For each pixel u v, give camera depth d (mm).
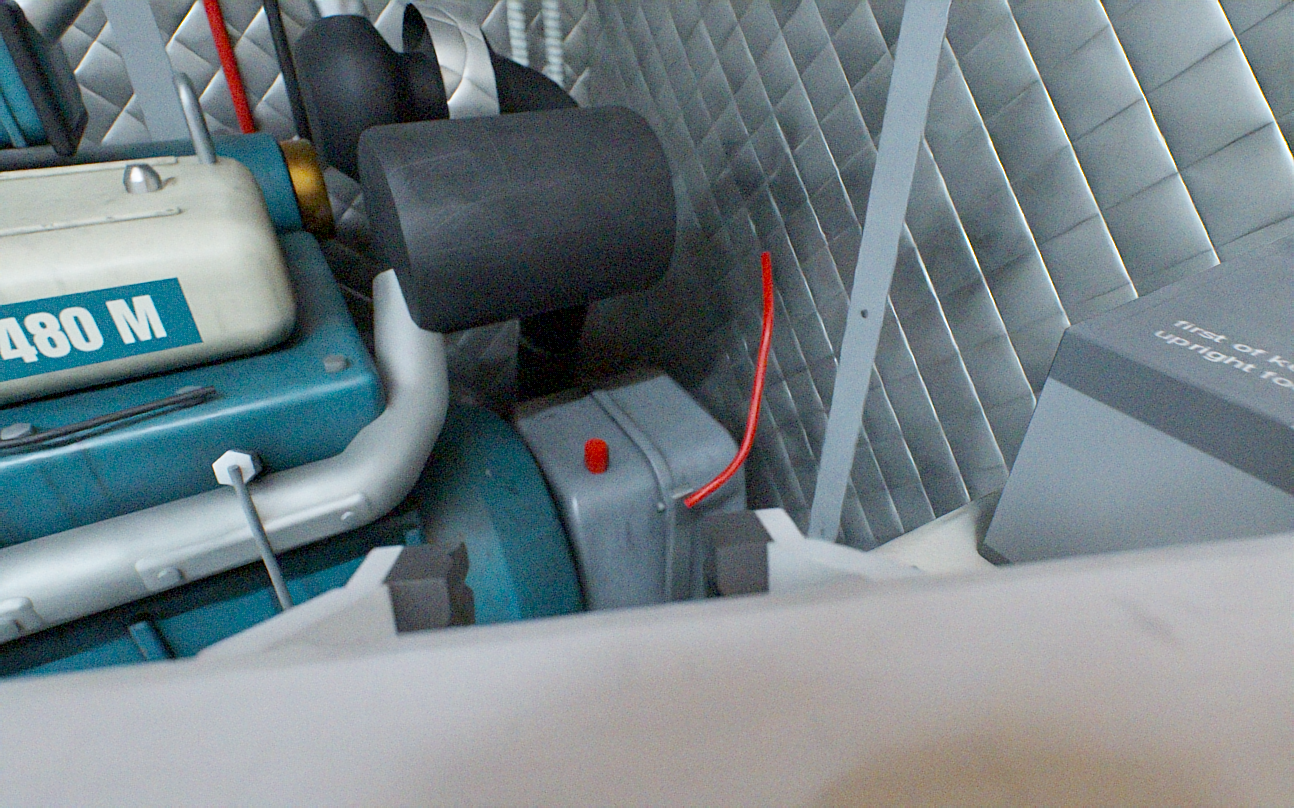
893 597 72
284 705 60
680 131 875
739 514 122
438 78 656
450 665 65
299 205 716
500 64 685
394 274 538
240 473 408
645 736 54
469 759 53
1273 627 63
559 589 682
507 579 631
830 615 69
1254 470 168
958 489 638
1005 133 507
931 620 67
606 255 553
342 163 647
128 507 433
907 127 577
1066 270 495
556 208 517
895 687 58
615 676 61
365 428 486
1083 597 69
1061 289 502
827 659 62
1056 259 499
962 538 254
